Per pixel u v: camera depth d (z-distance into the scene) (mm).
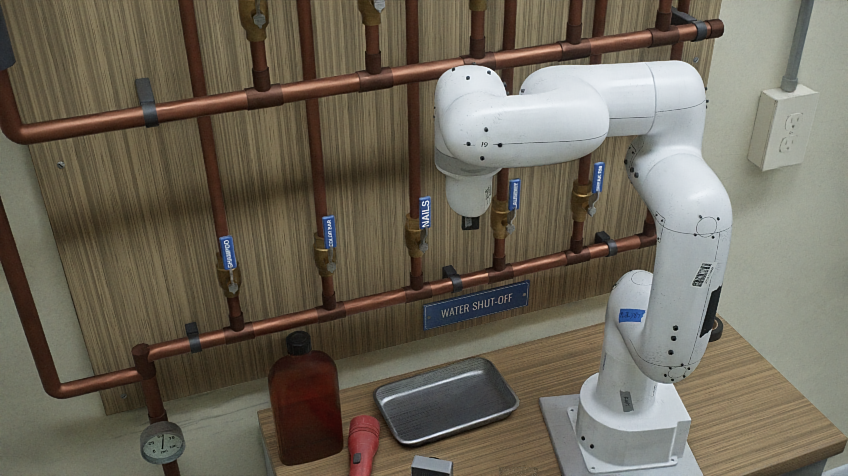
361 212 1195
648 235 1357
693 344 977
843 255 1656
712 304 952
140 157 1042
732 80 1328
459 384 1355
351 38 1057
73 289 1101
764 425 1275
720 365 1387
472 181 940
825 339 1783
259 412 1312
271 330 1192
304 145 1111
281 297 1222
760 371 1374
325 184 1152
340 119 1109
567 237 1353
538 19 1134
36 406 1195
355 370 1367
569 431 1256
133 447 1292
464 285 1273
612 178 1322
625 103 910
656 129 937
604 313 1501
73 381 1138
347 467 1219
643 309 1045
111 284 1117
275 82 1052
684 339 969
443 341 1401
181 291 1159
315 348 1292
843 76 1408
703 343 985
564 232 1345
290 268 1202
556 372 1379
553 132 865
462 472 1209
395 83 1009
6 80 858
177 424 1299
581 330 1466
